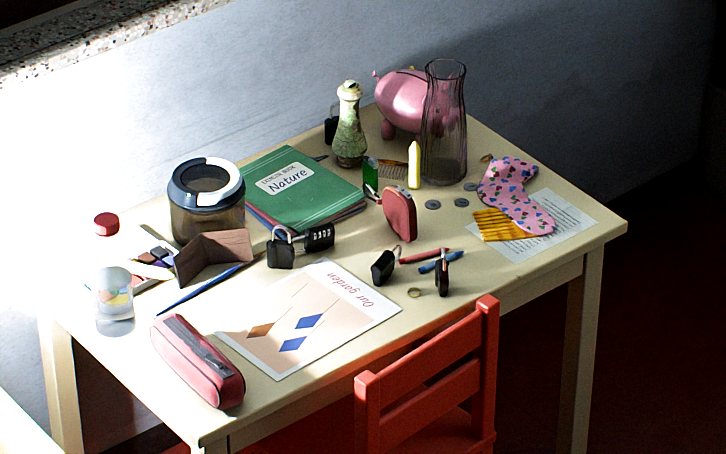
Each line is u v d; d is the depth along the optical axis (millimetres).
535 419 3895
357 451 3178
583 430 3703
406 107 3537
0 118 3216
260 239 3396
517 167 3510
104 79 3314
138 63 3344
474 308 3285
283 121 3617
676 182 4449
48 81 3243
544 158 4128
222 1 3353
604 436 3858
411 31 3712
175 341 3110
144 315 3241
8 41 3220
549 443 3843
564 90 4066
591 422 3889
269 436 3395
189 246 3294
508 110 3987
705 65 4324
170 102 3428
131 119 3392
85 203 3415
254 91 3538
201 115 3487
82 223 3432
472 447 3379
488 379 3317
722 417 3899
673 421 3891
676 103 4322
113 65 3312
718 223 4381
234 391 3046
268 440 3388
